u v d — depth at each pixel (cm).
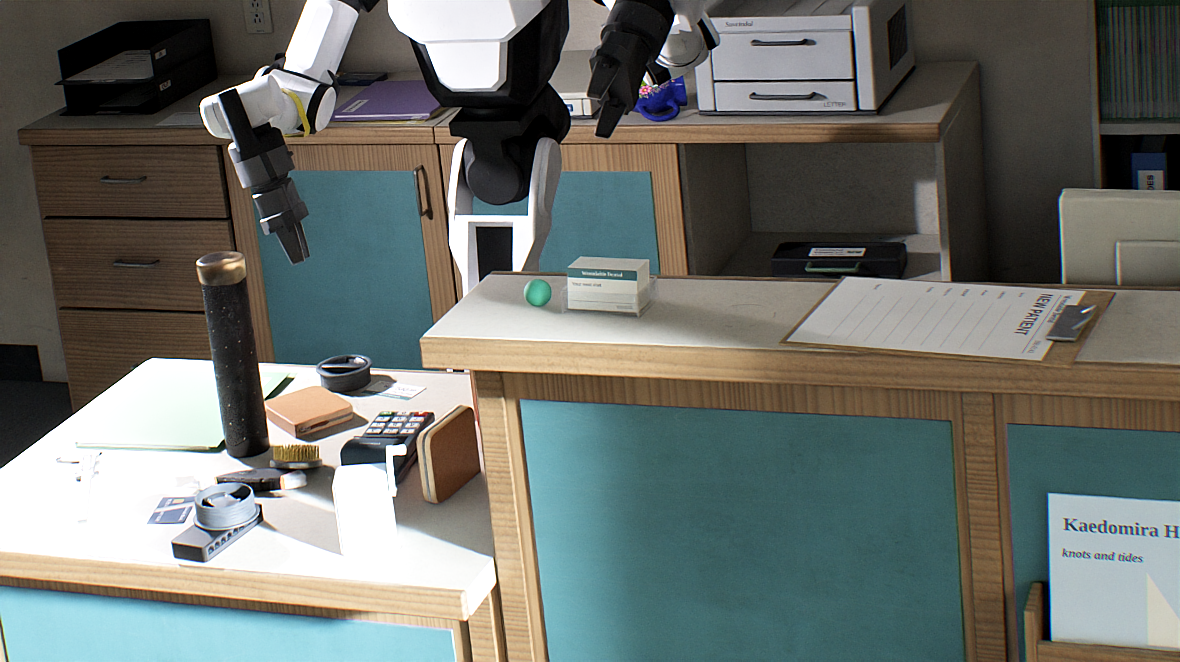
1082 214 250.4
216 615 287.9
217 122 328.0
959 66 438.9
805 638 253.2
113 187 480.2
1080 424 232.8
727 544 253.8
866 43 405.4
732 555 254.0
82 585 296.4
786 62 412.6
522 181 361.5
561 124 376.7
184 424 321.5
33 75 538.7
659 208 428.2
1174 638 231.4
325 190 458.1
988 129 445.2
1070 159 440.1
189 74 499.4
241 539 281.7
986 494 238.6
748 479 250.3
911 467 241.7
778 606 253.4
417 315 457.6
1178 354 219.9
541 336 247.4
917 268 435.0
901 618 247.4
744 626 256.0
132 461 312.2
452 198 365.2
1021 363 222.2
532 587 266.9
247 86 327.8
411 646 276.4
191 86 500.3
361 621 278.6
